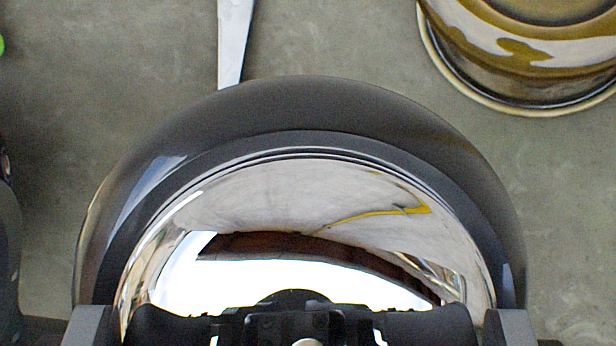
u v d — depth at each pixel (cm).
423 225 19.2
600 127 53.5
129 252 20.3
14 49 58.0
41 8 58.2
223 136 20.0
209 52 56.7
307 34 56.2
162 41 57.1
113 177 20.9
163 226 19.6
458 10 46.7
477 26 46.5
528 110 53.5
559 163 53.5
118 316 19.4
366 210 18.9
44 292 55.5
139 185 20.3
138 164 20.5
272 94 20.3
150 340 19.2
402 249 18.9
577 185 53.2
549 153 53.6
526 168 53.6
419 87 55.0
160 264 19.2
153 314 19.1
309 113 20.0
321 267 18.5
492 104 53.8
